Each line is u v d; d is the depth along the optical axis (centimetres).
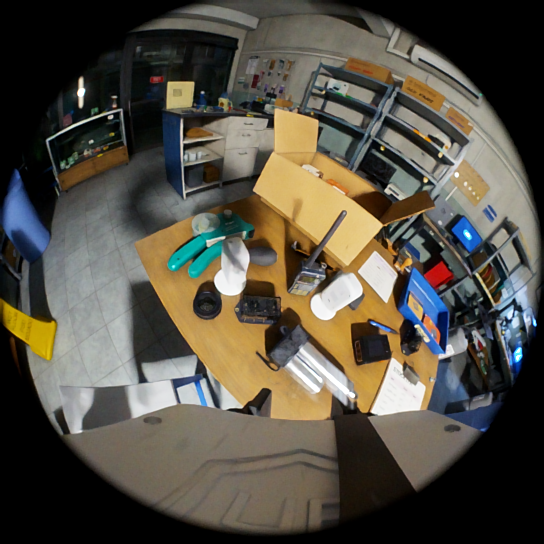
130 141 190.2
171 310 31.7
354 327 40.1
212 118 135.6
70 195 123.1
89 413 15.7
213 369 27.5
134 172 176.1
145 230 127.1
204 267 37.1
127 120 156.2
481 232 103.6
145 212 138.9
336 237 44.1
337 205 41.4
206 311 31.1
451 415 37.1
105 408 19.0
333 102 160.4
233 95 250.3
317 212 45.1
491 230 90.4
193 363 83.1
